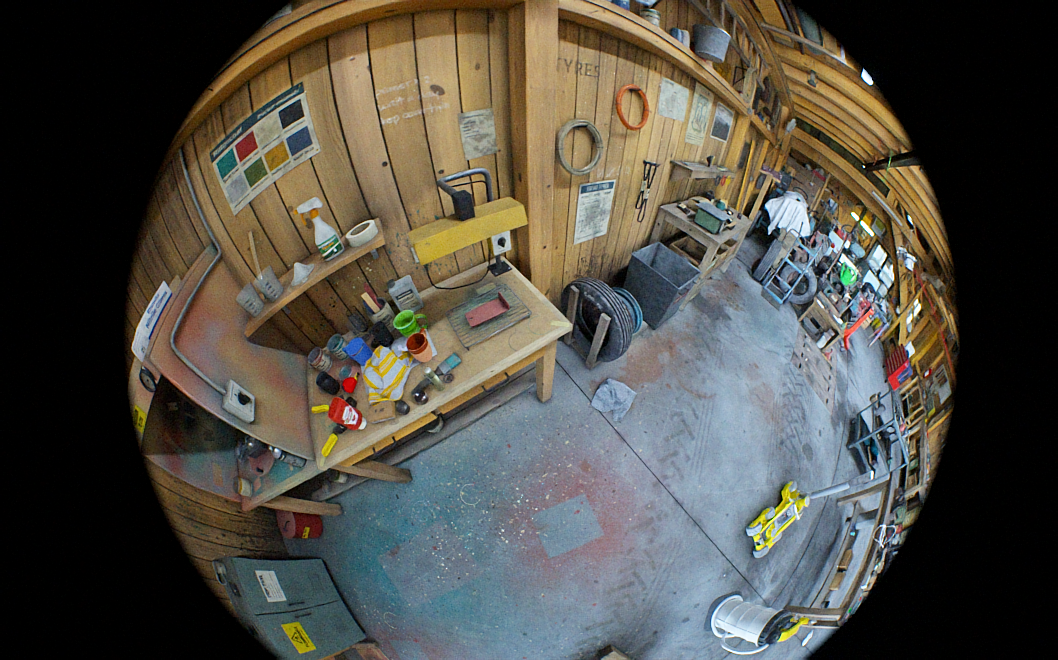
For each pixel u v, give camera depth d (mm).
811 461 1124
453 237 594
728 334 2034
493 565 1001
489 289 1104
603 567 988
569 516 1207
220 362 270
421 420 846
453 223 599
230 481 315
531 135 743
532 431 1543
